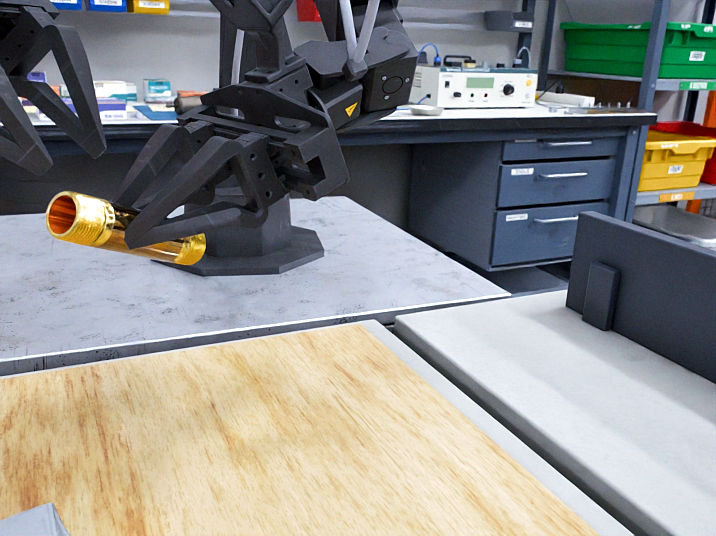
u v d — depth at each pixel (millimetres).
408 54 446
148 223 363
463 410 486
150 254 388
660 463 433
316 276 749
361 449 431
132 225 361
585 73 2797
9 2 382
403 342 638
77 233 339
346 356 556
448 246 2589
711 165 2889
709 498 401
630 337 614
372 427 456
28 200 2299
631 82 3285
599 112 2253
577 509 387
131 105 1994
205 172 359
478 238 2403
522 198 2318
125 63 2296
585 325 643
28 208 2306
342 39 476
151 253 388
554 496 393
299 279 738
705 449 450
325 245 862
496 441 450
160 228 367
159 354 547
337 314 648
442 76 2182
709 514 387
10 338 573
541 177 2326
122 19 2251
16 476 392
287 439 439
